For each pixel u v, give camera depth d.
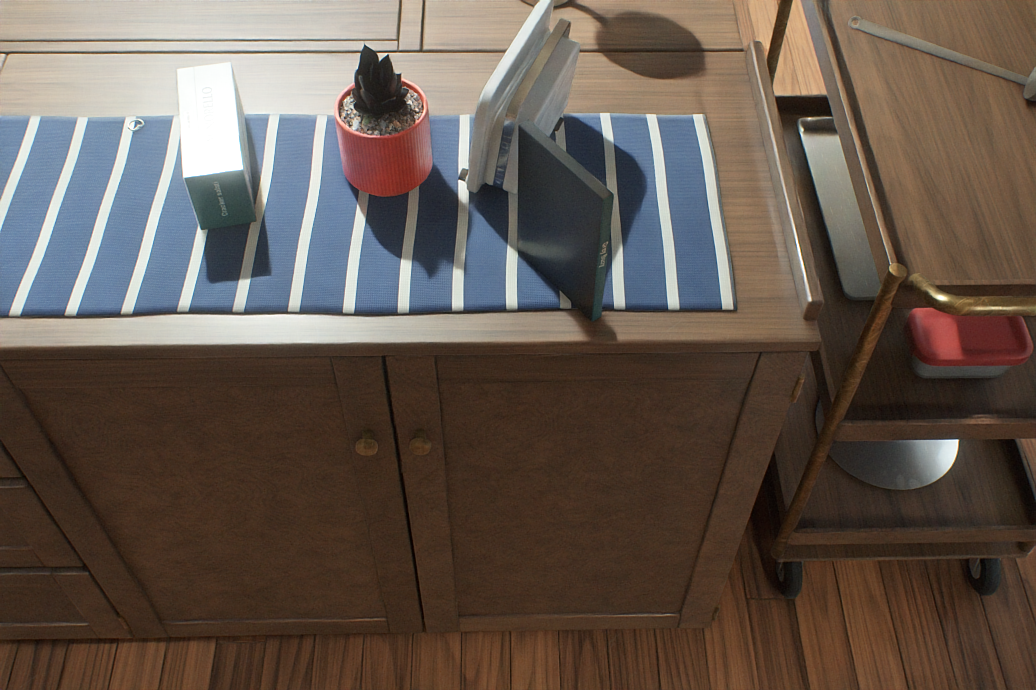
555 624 1.810
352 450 1.366
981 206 1.416
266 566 1.629
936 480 1.882
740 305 1.230
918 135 1.496
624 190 1.334
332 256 1.261
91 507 1.472
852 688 1.864
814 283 1.205
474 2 1.558
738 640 1.912
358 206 1.310
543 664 1.880
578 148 1.376
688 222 1.301
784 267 1.265
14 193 1.313
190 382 1.243
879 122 1.511
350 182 1.316
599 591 1.728
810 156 1.897
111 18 1.522
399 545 1.571
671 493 1.486
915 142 1.487
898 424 1.528
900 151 1.476
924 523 1.832
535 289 1.235
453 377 1.248
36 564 1.591
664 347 1.204
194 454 1.377
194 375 1.233
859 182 1.417
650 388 1.287
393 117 1.259
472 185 1.298
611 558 1.637
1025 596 1.971
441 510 1.493
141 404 1.286
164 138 1.374
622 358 1.228
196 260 1.254
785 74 2.839
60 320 1.201
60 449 1.359
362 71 1.244
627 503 1.505
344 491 1.459
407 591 1.693
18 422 1.297
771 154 1.346
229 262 1.253
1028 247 1.374
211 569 1.632
